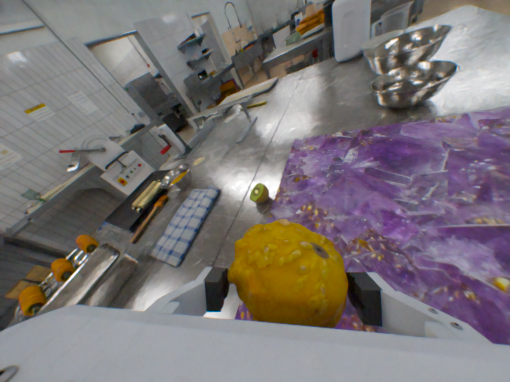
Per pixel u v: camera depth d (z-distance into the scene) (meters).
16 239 1.783
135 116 2.809
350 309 0.216
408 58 0.476
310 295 0.068
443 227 0.232
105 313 0.061
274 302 0.073
